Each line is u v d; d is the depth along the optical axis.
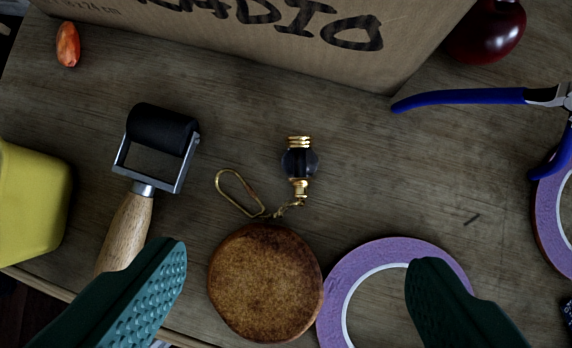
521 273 0.224
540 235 0.219
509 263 0.225
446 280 0.088
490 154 0.232
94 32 0.264
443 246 0.230
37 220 0.213
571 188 0.225
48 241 0.229
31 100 0.264
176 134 0.219
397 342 0.228
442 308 0.081
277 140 0.245
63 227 0.246
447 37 0.212
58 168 0.229
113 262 0.217
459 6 0.122
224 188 0.245
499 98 0.152
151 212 0.236
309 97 0.246
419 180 0.235
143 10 0.210
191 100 0.252
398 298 0.230
